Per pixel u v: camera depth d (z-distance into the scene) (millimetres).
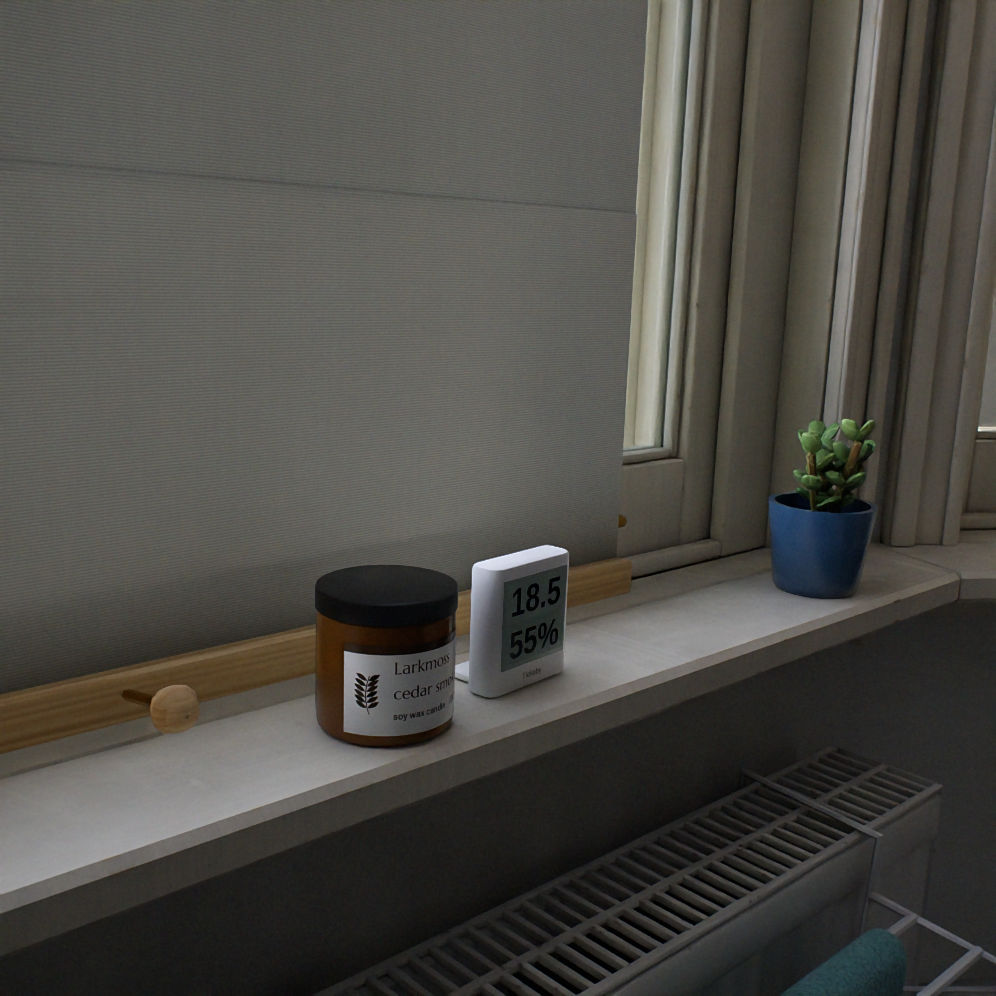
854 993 770
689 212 934
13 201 527
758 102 927
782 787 930
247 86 597
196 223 590
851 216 950
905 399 1045
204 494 621
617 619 820
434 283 704
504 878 813
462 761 603
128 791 534
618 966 707
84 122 544
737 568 971
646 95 1009
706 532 1012
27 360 544
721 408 987
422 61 670
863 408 1011
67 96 536
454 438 738
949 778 1157
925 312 1022
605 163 790
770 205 962
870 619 886
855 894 889
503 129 722
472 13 689
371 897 727
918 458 1051
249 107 600
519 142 733
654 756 912
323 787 547
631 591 891
